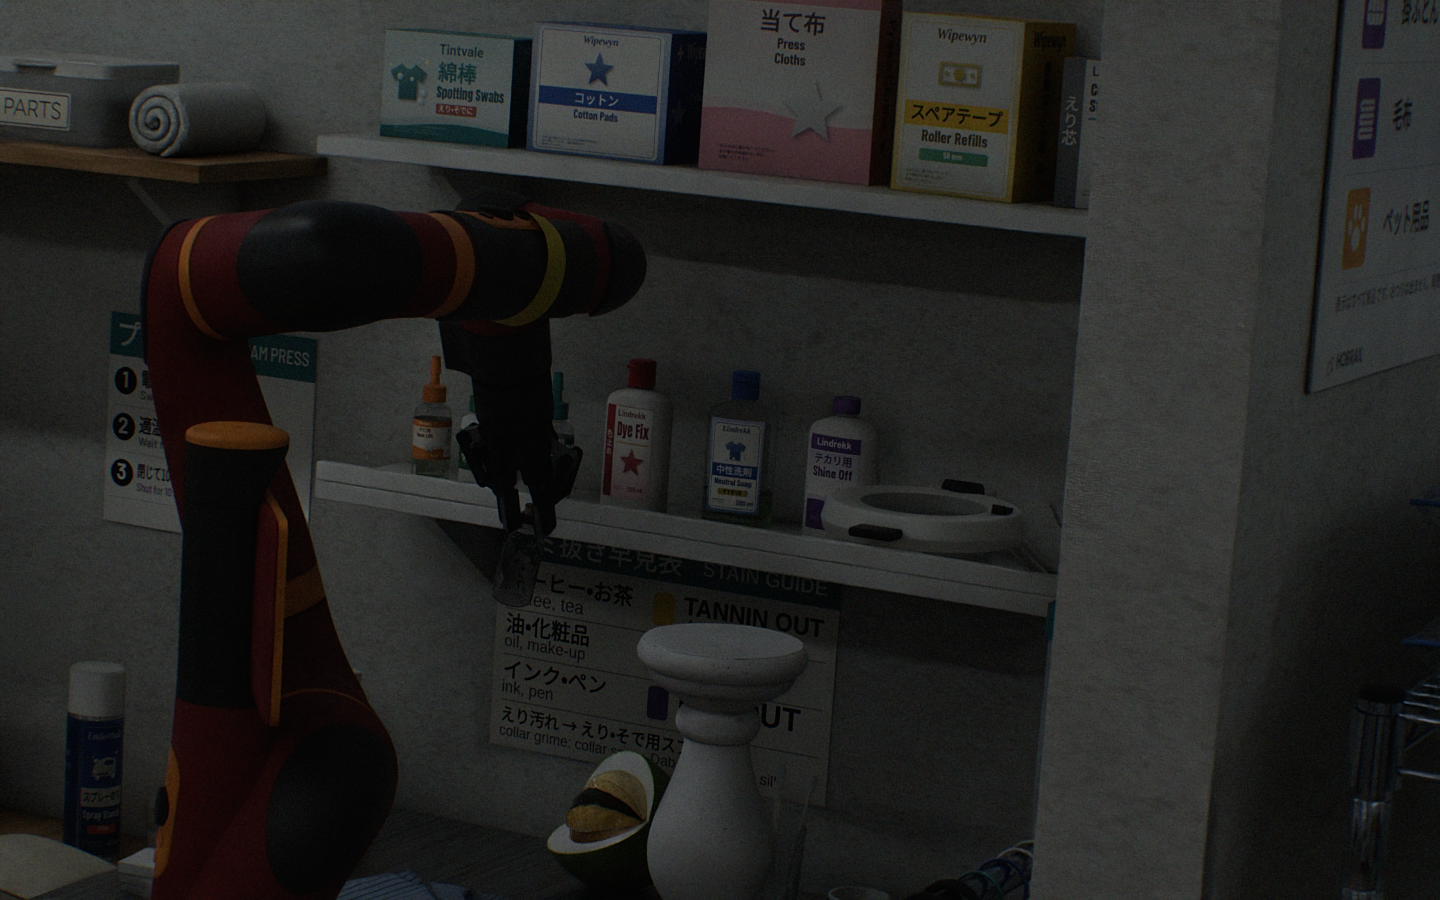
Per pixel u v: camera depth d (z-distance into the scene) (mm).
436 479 3517
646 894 3504
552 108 3444
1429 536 2207
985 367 3410
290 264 2749
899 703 3493
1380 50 1951
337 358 3757
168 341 2843
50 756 4001
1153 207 1838
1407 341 2081
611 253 3062
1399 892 2265
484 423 3261
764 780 3570
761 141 3349
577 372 3622
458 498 3505
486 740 3723
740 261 3521
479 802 3736
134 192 3858
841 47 3306
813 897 3534
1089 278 1860
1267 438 1865
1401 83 1998
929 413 3443
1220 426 1835
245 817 2725
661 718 3618
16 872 3571
